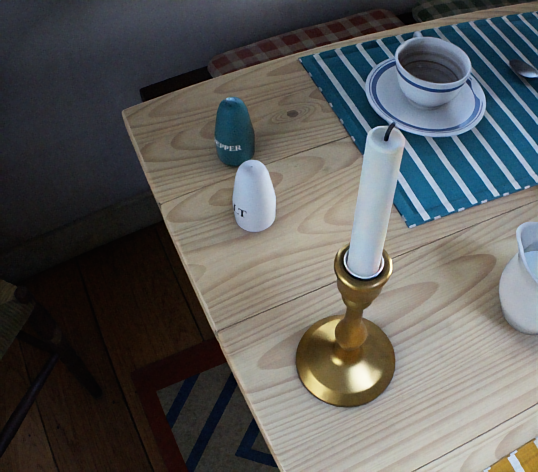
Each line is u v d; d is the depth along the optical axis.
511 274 0.555
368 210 0.357
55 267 1.459
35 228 1.338
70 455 1.259
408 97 0.689
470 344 0.590
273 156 0.676
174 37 1.096
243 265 0.612
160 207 0.641
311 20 1.223
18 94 1.015
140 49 1.081
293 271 0.612
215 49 1.174
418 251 0.632
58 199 1.304
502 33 0.807
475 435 0.550
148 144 0.675
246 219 0.606
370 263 0.406
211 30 1.126
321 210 0.647
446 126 0.694
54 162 1.207
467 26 0.806
